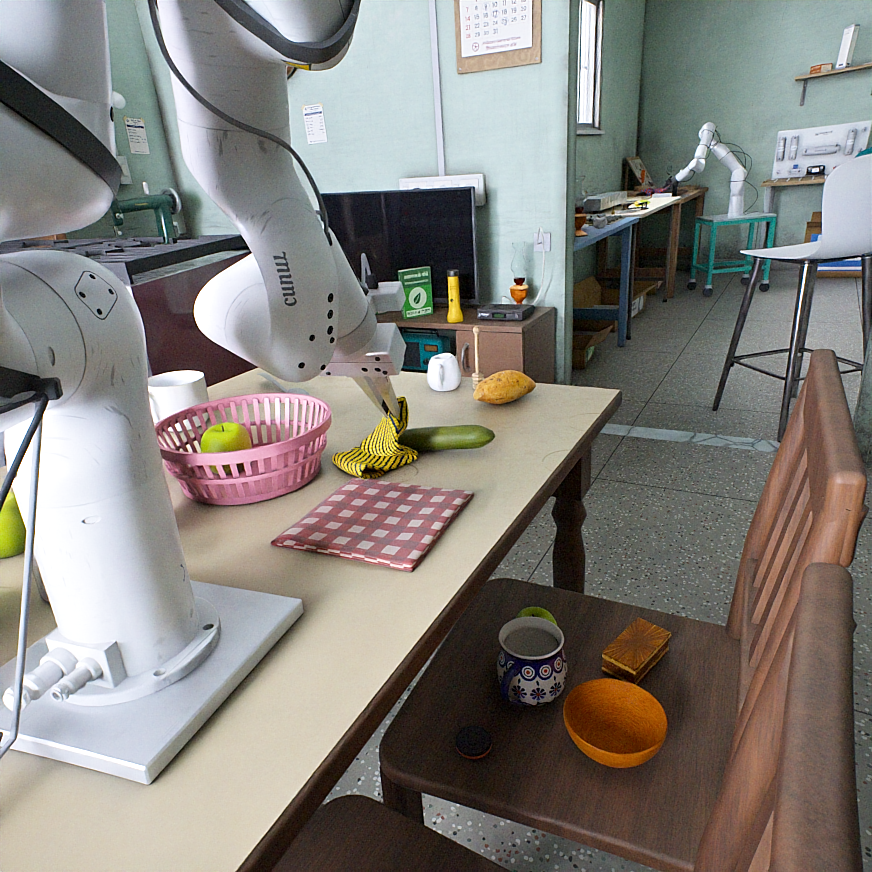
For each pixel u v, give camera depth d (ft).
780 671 1.445
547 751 2.777
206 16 1.552
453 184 9.237
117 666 1.674
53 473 1.502
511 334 8.323
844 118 18.720
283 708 1.683
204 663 1.781
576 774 2.670
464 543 2.341
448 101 9.000
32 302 1.313
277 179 1.800
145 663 1.712
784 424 8.899
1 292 1.165
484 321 8.643
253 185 1.764
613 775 2.657
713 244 17.260
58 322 1.349
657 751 2.590
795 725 1.010
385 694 1.726
